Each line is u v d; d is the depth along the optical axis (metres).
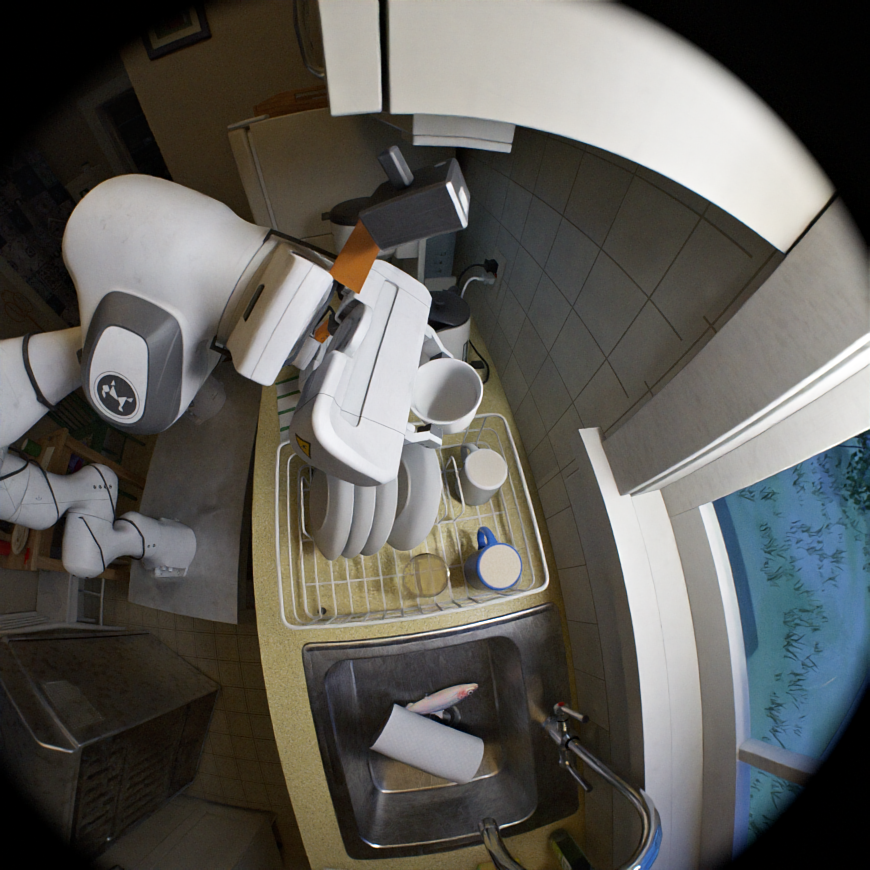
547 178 0.295
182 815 0.577
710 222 0.118
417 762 0.420
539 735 0.389
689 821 0.121
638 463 0.284
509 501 0.583
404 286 0.232
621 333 0.281
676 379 0.208
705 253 0.136
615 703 0.296
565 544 0.491
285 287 0.105
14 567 0.571
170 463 0.810
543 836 0.279
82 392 1.388
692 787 0.146
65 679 0.448
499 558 0.424
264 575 0.519
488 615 0.496
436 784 0.469
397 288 0.229
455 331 0.496
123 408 0.134
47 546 0.712
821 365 0.070
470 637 0.478
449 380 0.286
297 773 0.356
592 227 0.261
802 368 0.084
